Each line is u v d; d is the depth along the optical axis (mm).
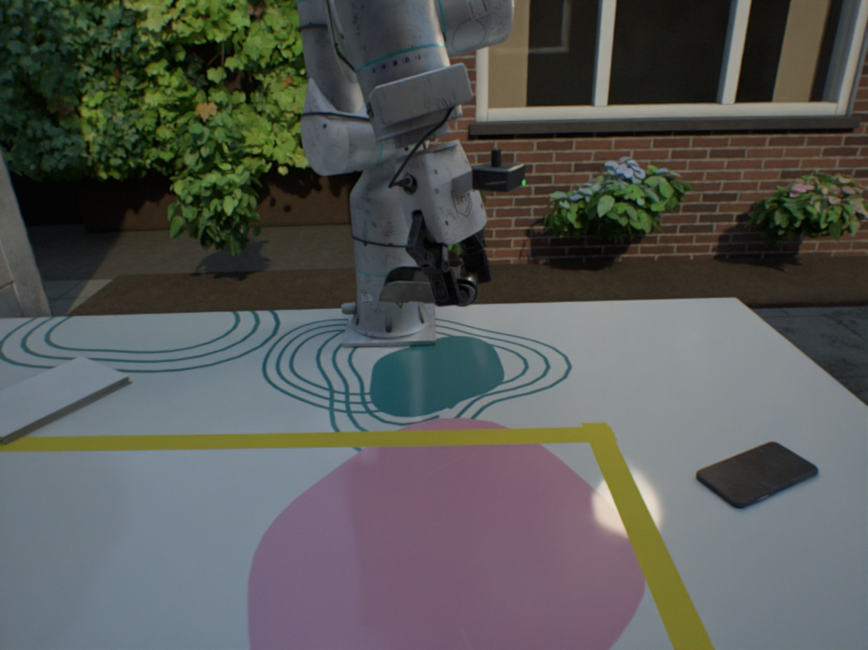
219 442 866
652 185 3080
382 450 840
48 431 901
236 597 617
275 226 4678
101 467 819
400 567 649
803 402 919
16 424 893
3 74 3740
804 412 894
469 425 889
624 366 1038
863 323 2829
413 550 671
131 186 4531
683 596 603
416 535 691
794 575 621
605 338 1137
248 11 3861
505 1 686
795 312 2964
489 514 719
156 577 643
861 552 645
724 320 1196
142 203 4589
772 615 578
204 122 4193
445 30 682
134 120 3964
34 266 2870
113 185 4527
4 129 3985
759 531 680
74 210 4889
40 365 1097
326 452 839
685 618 579
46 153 3988
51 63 3861
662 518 704
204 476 797
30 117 3874
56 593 625
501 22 700
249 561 661
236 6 3848
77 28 3645
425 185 617
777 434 846
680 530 686
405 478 784
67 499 760
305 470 804
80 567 657
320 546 679
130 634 579
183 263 3917
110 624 589
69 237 4579
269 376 1039
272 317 1268
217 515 729
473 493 754
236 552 674
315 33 917
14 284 2727
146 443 867
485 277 720
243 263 3881
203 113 3982
